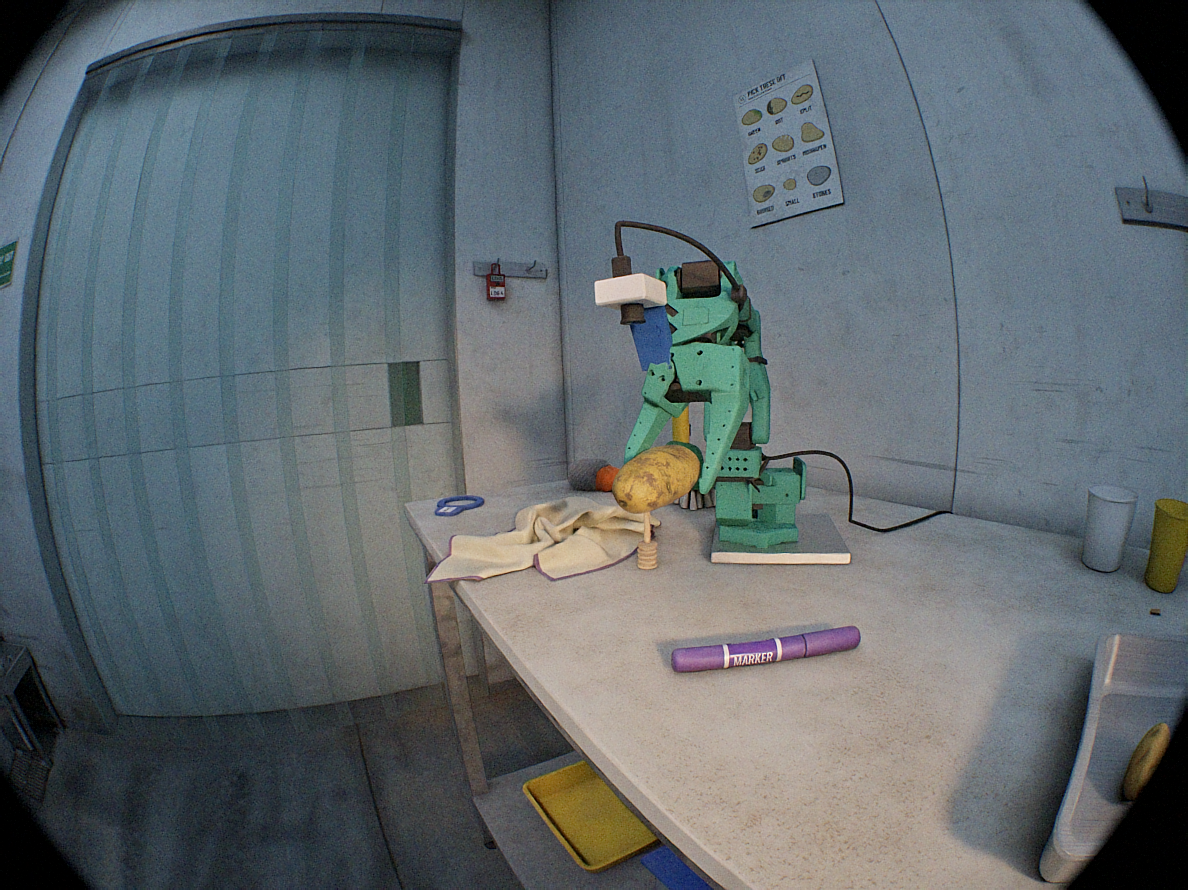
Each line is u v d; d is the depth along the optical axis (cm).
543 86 144.4
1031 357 42.7
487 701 149.9
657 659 31.5
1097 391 33.8
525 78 140.9
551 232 151.7
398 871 74.6
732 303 33.7
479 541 51.8
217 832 67.8
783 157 73.5
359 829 86.2
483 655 152.1
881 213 60.0
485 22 130.6
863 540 49.6
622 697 27.4
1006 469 47.5
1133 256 24.0
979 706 18.7
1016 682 19.1
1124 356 29.0
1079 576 27.5
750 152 79.9
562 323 155.6
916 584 36.6
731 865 13.8
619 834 71.9
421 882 72.3
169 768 83.7
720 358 31.9
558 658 32.3
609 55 114.2
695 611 38.2
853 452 70.9
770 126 74.2
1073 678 16.0
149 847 47.1
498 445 149.6
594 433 144.2
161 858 46.1
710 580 44.1
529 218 147.6
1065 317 37.0
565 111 139.9
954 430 54.7
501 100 138.1
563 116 141.4
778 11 64.0
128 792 63.0
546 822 70.8
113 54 59.7
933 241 53.3
